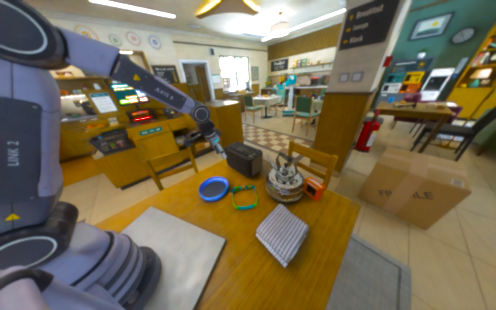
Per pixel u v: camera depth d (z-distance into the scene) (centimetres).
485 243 103.7
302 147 108.0
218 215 63.6
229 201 70.6
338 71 137.6
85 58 21.0
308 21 416.9
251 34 485.3
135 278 36.8
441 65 327.9
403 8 100.0
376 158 213.3
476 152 205.8
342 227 54.0
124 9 269.7
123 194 187.5
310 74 537.5
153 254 45.7
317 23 440.9
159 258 47.6
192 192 78.8
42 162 21.3
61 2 233.3
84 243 28.8
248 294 39.3
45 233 22.9
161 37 374.1
